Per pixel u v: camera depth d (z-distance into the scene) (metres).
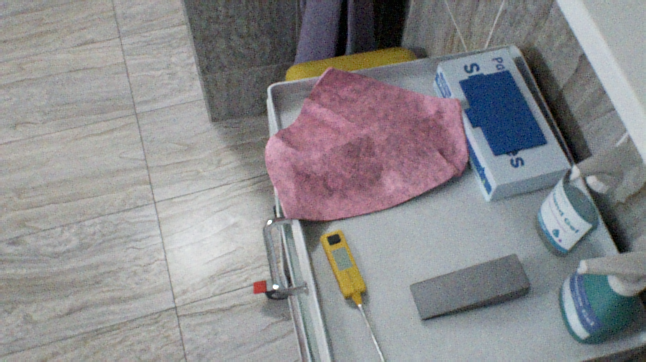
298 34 1.552
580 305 0.650
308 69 1.244
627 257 0.571
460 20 1.086
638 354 0.740
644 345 0.659
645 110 0.348
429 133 0.811
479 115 0.770
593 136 0.753
